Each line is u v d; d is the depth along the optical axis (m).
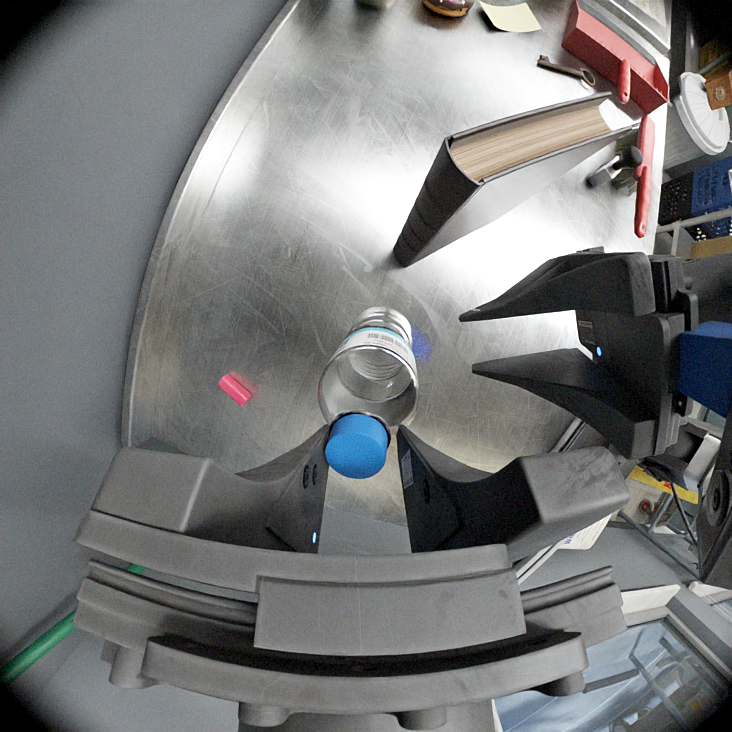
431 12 0.269
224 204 0.328
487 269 0.359
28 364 0.163
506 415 0.396
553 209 0.344
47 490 0.200
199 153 0.259
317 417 0.385
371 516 0.416
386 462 0.400
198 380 0.369
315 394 0.379
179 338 0.357
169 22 0.132
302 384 0.376
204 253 0.339
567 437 0.394
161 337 0.344
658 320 0.068
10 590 0.138
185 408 0.375
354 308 0.362
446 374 0.381
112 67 0.119
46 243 0.148
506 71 0.296
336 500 0.409
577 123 0.123
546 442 0.408
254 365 0.369
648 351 0.078
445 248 0.352
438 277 0.359
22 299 0.142
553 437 0.408
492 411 0.394
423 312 0.366
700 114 0.575
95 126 0.139
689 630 0.602
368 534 0.909
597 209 0.344
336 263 0.351
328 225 0.342
